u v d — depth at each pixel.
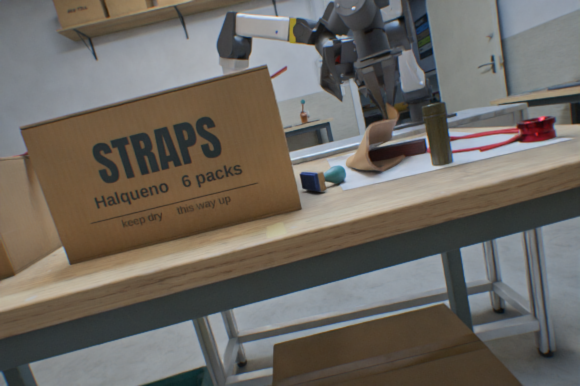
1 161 0.476
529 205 0.384
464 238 0.383
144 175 0.411
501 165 0.398
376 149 0.635
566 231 1.897
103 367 1.673
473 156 0.479
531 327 1.089
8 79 3.454
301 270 0.373
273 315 1.768
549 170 0.345
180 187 0.414
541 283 1.067
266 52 3.626
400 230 0.342
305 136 3.801
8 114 3.505
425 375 0.616
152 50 3.527
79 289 0.325
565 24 2.394
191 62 3.578
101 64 3.506
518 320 1.105
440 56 3.692
